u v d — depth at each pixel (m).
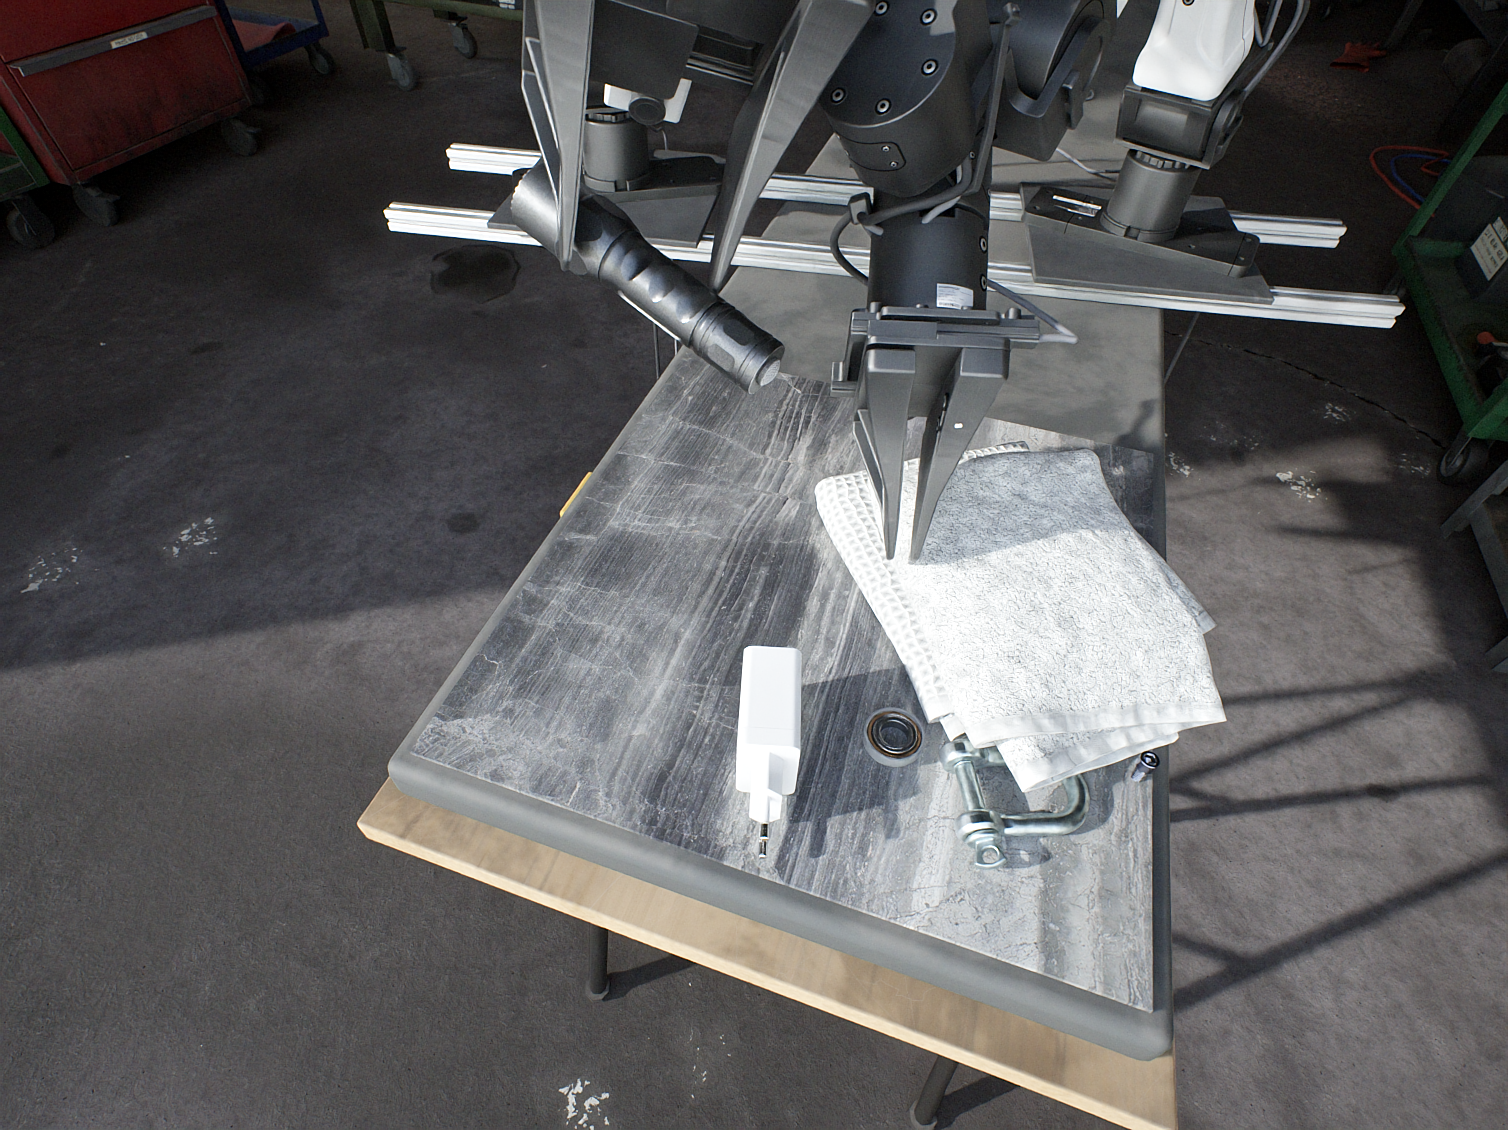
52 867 1.109
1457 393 1.672
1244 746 1.270
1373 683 1.355
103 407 1.775
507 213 0.752
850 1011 0.363
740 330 0.323
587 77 0.276
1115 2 0.383
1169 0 0.566
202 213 2.391
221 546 1.508
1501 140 2.928
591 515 0.521
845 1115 0.934
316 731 1.253
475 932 1.060
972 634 0.407
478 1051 0.969
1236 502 1.648
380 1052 0.967
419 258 2.247
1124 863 0.375
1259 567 1.528
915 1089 0.952
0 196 2.068
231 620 1.394
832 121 0.329
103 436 1.710
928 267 0.368
